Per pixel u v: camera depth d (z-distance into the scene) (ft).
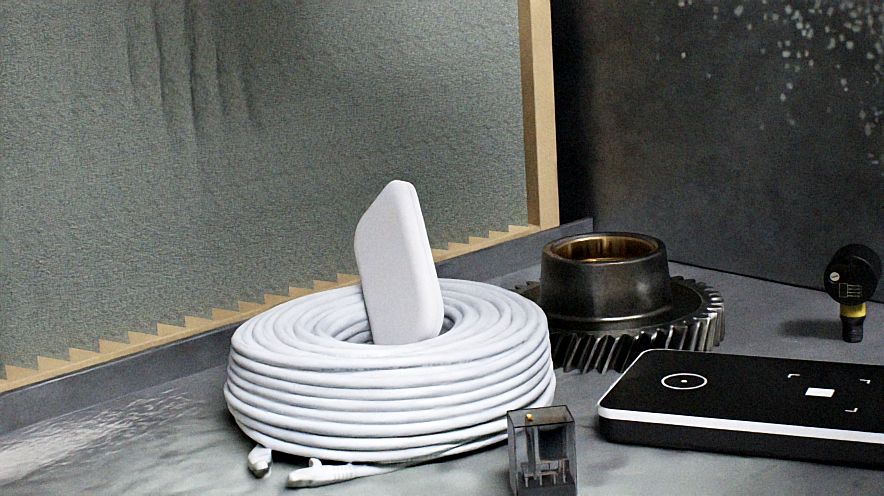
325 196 3.326
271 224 3.260
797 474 2.458
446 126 3.568
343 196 3.379
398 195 2.796
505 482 2.492
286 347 2.615
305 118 3.304
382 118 3.428
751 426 2.502
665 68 3.553
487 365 2.548
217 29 3.132
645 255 3.042
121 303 3.017
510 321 2.714
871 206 3.234
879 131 3.183
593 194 3.796
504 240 3.666
